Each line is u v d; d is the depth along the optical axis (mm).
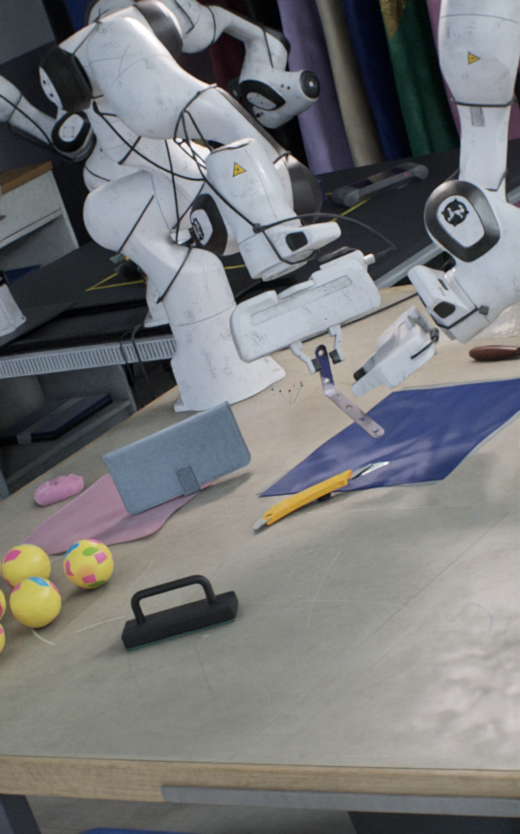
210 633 2616
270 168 2925
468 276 2855
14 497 3455
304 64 6569
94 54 3131
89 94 3192
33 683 2653
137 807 4445
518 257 2833
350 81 6504
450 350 3420
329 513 2884
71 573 2886
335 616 2535
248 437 3338
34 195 6976
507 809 2024
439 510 2754
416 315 2934
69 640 2755
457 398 3170
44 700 2588
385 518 2793
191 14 4865
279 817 4191
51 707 2559
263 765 2217
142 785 2328
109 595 2866
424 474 2902
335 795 2152
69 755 2406
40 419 7233
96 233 3501
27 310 5614
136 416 3673
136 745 2372
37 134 5612
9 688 2663
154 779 2313
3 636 2765
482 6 2853
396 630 2435
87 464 3495
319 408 3358
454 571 2544
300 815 4170
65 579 2988
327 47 6479
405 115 6362
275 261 2900
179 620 2631
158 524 3081
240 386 3545
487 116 2950
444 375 3303
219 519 3012
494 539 2597
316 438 3217
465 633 2363
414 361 2819
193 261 3510
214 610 2624
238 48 6799
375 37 6465
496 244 2843
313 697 2337
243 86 5045
